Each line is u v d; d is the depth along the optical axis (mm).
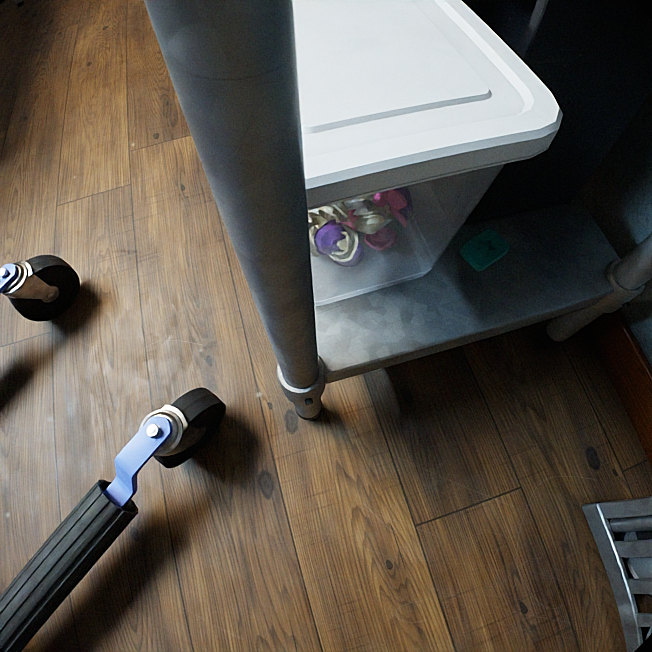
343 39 285
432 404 633
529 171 432
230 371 663
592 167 452
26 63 1089
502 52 274
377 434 616
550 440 604
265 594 528
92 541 457
